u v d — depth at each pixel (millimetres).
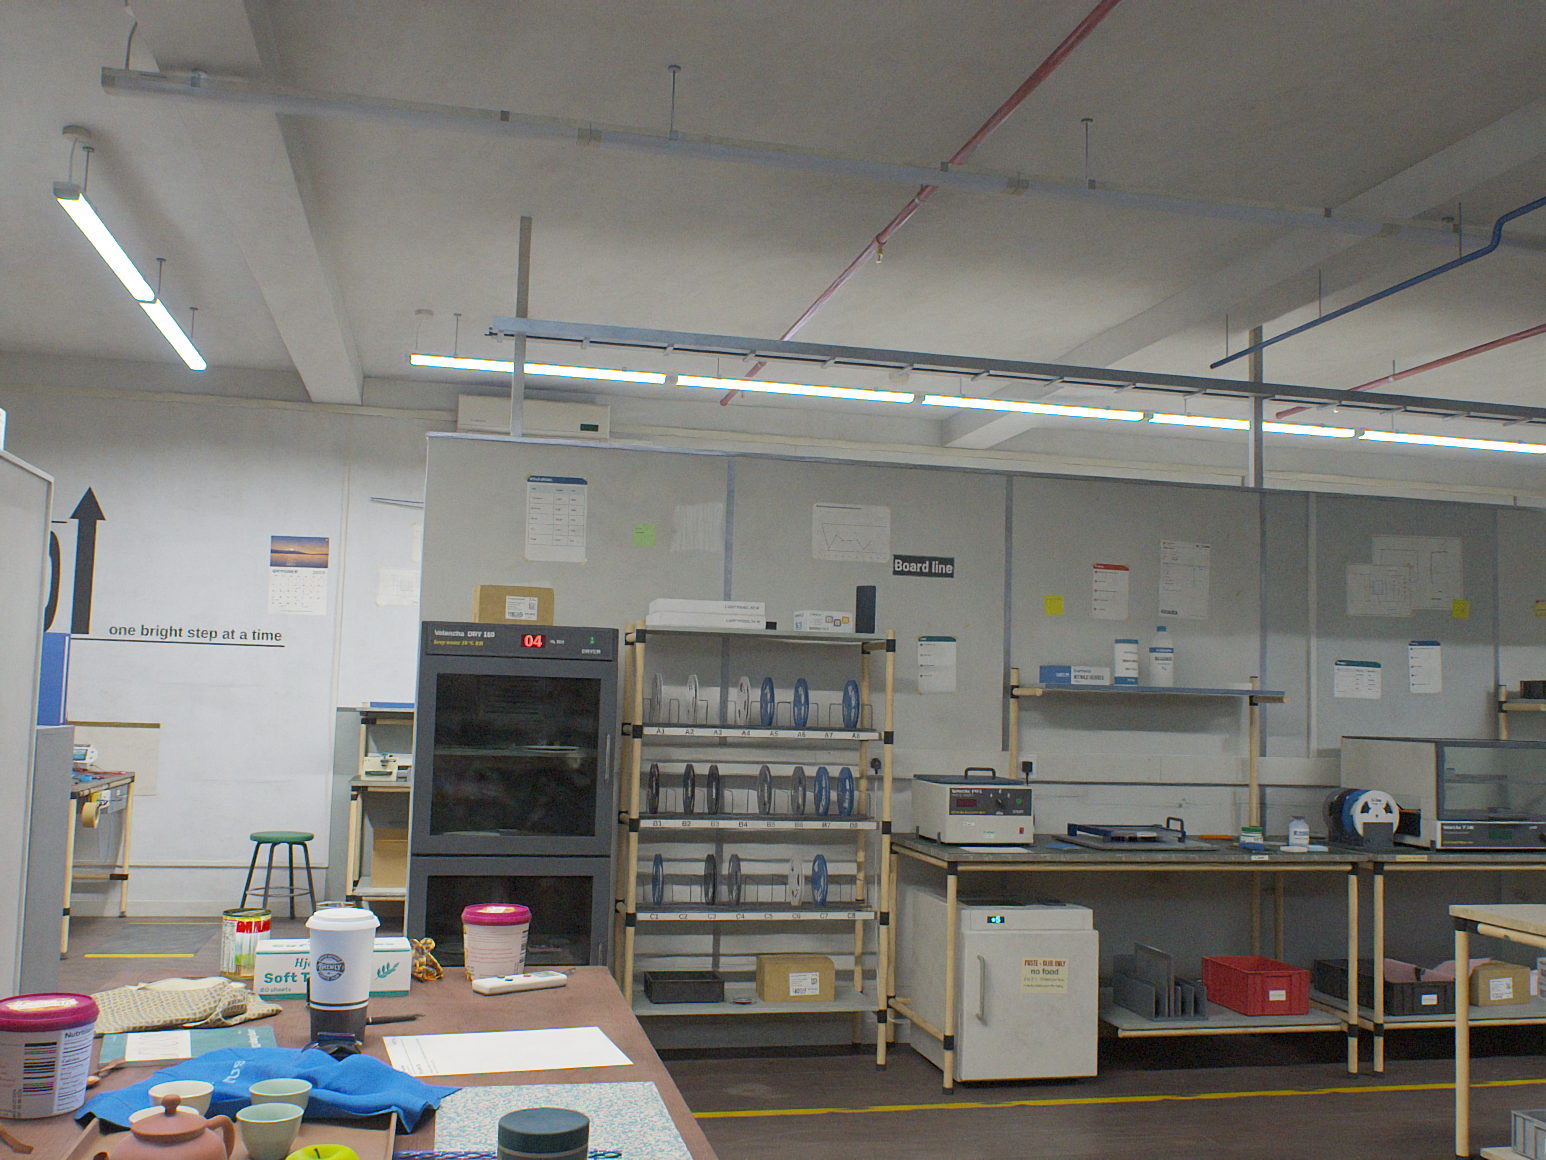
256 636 7519
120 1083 1656
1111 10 3221
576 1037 1954
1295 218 4167
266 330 6774
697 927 4963
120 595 7384
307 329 6096
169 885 7331
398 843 7094
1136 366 6322
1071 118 4065
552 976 2285
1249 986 4781
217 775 7423
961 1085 4531
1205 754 5441
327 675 7583
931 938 4793
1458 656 5721
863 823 4785
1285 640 5553
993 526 5319
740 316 6291
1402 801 5463
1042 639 5328
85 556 7360
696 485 5080
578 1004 2166
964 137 4227
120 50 3792
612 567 4992
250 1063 1687
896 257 5391
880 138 4255
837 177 4583
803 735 4762
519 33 3639
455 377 7683
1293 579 5581
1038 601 5336
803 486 5168
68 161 4620
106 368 7452
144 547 7428
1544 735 5784
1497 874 5685
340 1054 1747
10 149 4525
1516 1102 4482
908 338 6584
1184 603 5467
